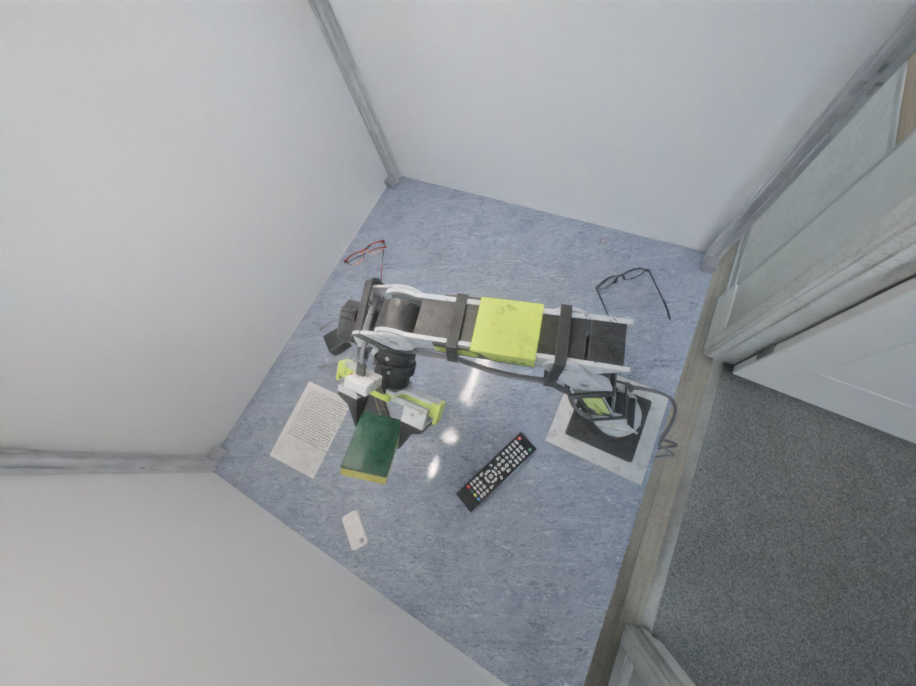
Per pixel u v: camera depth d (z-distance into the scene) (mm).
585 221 960
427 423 521
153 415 740
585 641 646
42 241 506
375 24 724
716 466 1355
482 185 1019
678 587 1248
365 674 507
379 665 537
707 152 654
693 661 1172
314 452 874
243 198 743
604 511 713
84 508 554
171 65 562
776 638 1154
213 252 728
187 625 444
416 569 740
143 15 514
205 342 785
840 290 899
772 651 1145
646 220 862
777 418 1373
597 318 379
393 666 550
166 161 602
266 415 936
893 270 802
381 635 607
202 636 439
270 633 495
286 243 882
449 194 1089
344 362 555
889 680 1074
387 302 430
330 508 818
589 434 744
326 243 1004
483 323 400
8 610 360
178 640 419
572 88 661
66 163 499
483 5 604
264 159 753
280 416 927
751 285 1333
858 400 1200
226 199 713
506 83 710
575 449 753
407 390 520
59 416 598
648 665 1008
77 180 515
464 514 760
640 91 613
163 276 662
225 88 640
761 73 519
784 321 1090
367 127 974
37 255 506
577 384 429
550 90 683
